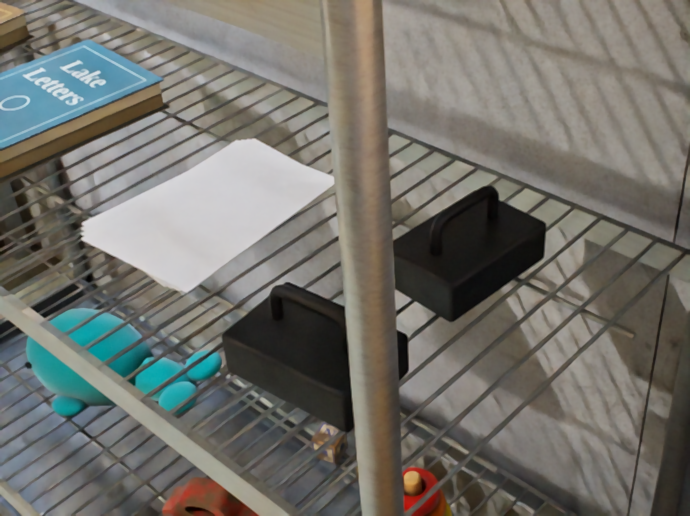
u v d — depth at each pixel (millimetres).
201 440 725
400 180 1118
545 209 953
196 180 996
